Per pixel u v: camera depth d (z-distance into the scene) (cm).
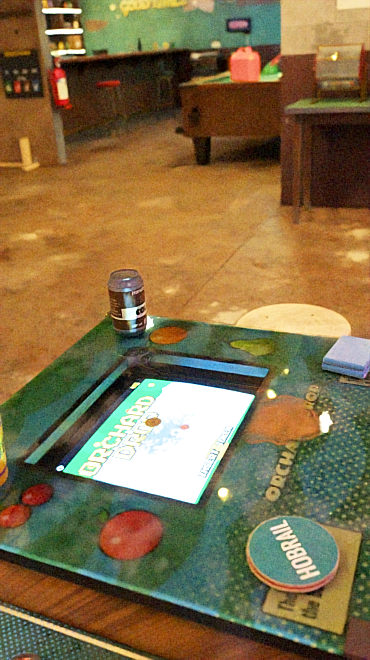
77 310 293.4
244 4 1041.9
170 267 340.6
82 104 852.8
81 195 525.7
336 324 159.7
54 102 640.3
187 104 583.6
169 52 1039.7
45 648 65.4
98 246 386.3
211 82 624.8
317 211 426.4
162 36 1120.9
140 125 961.1
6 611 70.1
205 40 1093.9
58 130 655.9
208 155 616.0
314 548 60.6
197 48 1105.7
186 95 580.1
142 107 1021.3
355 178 418.6
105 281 327.3
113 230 417.7
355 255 337.7
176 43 1116.5
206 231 400.2
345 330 156.2
